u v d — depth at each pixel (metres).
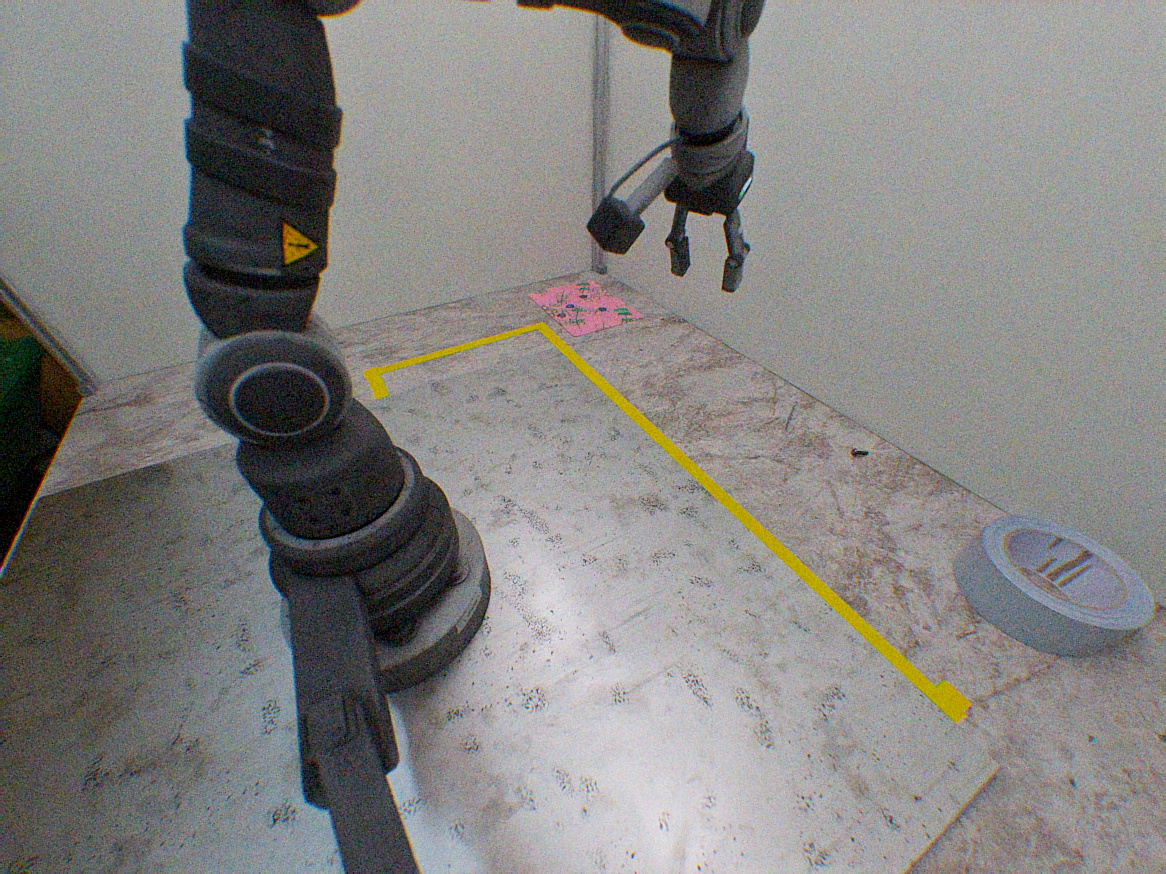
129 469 0.569
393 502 0.311
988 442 0.484
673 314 0.869
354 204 0.750
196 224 0.192
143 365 0.736
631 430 0.595
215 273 0.200
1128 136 0.339
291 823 0.298
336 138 0.196
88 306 0.663
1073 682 0.363
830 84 0.501
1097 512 0.426
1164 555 0.397
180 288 0.702
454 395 0.663
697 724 0.336
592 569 0.437
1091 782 0.314
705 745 0.326
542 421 0.613
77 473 0.566
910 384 0.534
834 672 0.362
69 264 0.628
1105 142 0.349
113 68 0.551
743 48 0.227
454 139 0.767
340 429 0.262
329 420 0.250
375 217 0.776
